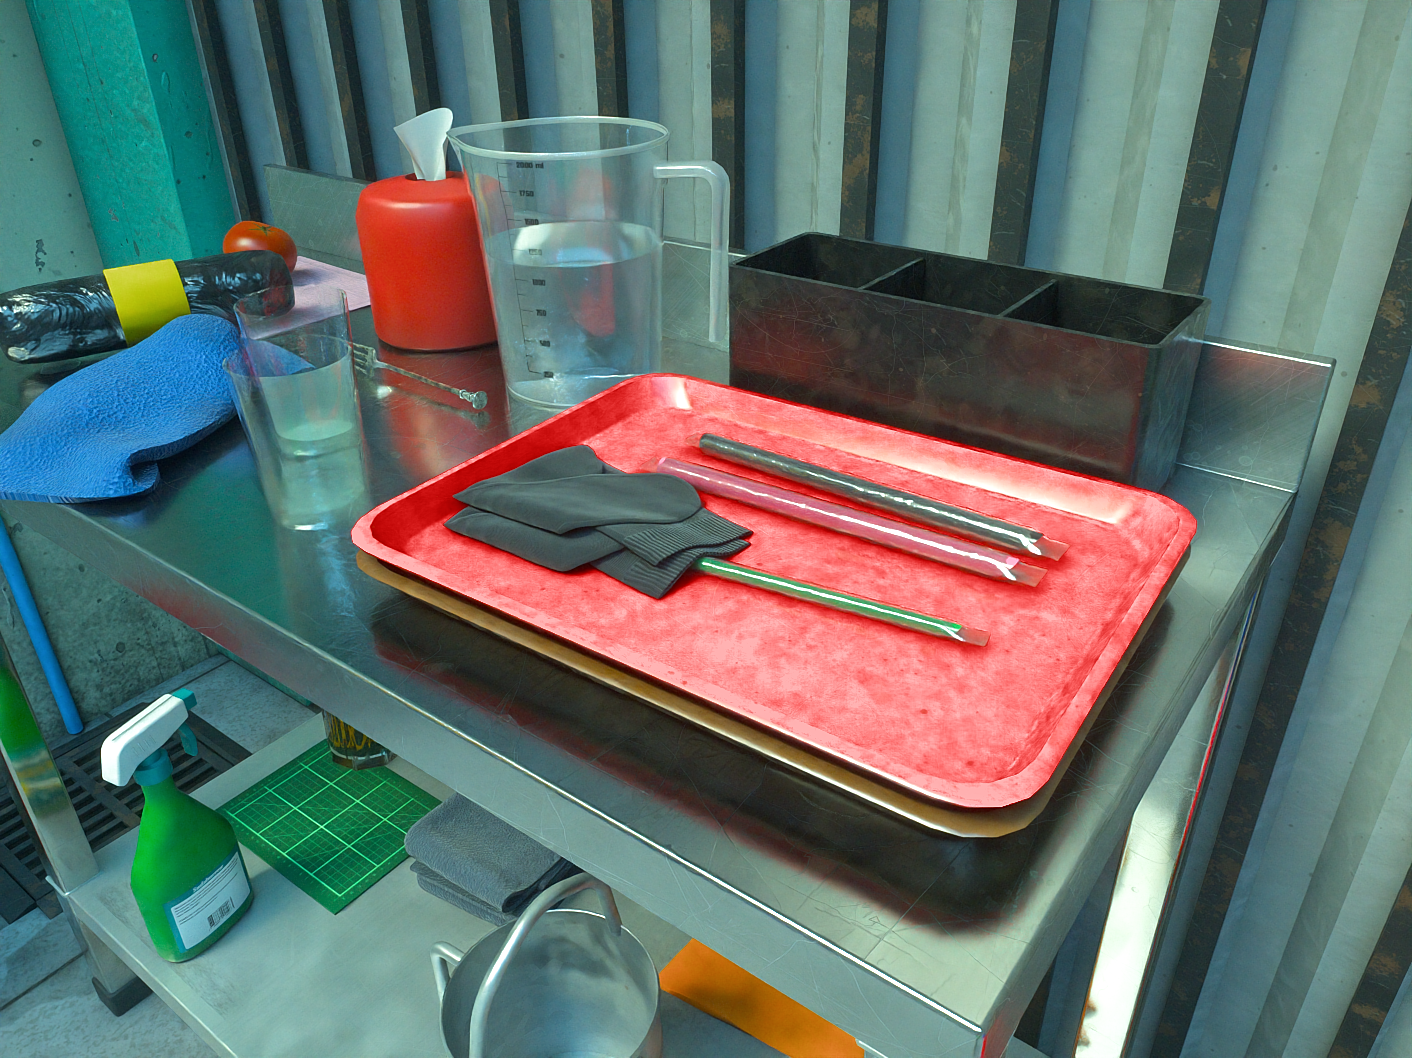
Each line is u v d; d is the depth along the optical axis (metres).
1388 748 0.745
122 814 1.515
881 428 0.634
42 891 1.396
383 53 1.098
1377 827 0.763
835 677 0.457
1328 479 0.675
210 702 1.745
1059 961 1.026
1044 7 0.663
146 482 0.656
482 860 1.099
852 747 0.392
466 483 0.596
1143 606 0.467
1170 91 0.652
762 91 0.844
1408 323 0.614
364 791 1.273
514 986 0.909
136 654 1.740
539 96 0.980
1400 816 0.749
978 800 0.368
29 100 1.394
